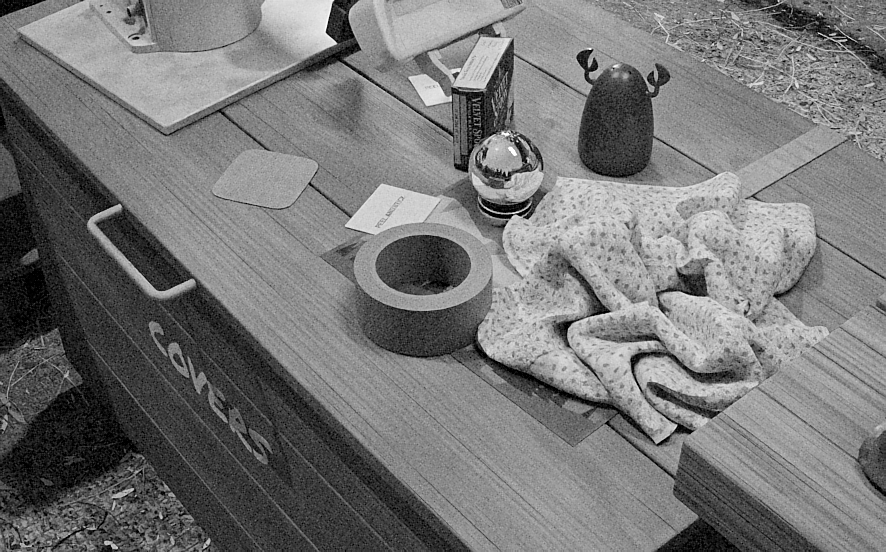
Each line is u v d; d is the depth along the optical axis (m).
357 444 0.883
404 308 0.915
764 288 0.937
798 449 0.495
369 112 1.219
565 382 0.898
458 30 1.148
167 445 1.448
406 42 1.107
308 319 0.979
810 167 1.138
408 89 1.252
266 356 0.961
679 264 0.953
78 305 1.528
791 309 0.980
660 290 0.962
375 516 0.984
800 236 1.012
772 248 0.954
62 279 1.543
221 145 1.177
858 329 0.551
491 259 0.958
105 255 1.323
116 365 1.491
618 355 0.875
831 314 0.974
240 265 1.034
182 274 1.048
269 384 1.057
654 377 0.863
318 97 1.243
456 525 0.816
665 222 1.006
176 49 1.299
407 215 1.081
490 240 1.054
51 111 1.235
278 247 1.052
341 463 0.996
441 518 0.821
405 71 1.281
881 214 1.079
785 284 0.983
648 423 0.864
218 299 1.001
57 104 1.246
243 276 1.022
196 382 1.234
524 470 0.853
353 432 0.884
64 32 1.346
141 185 1.128
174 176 1.138
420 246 0.991
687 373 0.883
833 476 0.482
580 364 0.907
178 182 1.130
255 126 1.203
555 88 1.251
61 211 1.406
